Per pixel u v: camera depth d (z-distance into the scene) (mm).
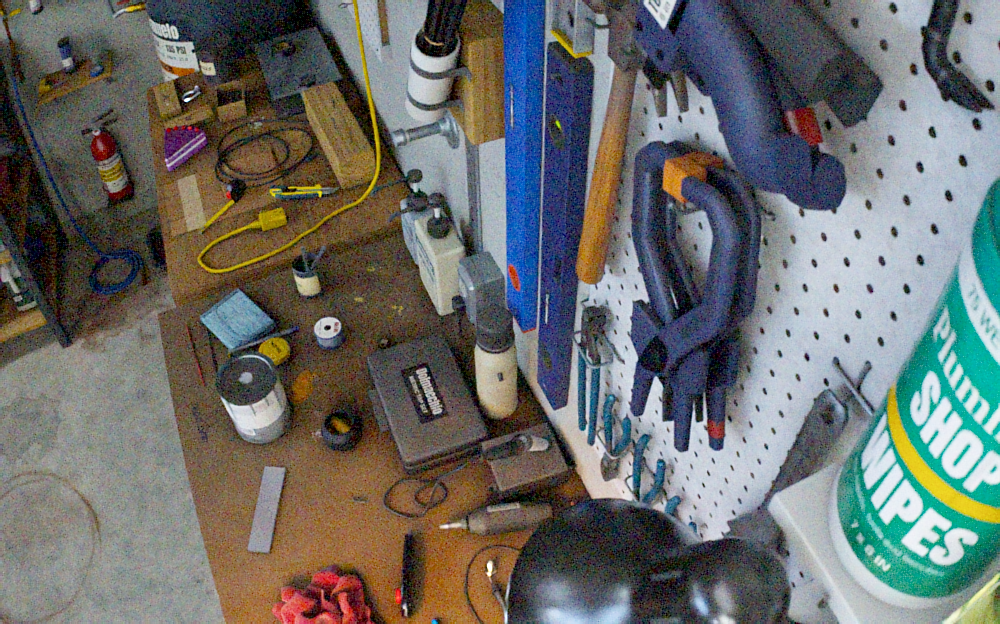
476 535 1257
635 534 456
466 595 1187
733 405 708
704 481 815
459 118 1070
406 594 1148
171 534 2236
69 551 2167
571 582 446
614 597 427
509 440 1312
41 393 2561
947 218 397
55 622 1999
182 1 2154
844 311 517
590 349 952
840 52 343
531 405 1419
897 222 439
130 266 2969
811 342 565
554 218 982
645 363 693
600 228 784
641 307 679
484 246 1432
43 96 2425
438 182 1607
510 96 985
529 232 1119
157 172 1934
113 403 2544
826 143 479
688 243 695
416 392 1373
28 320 2578
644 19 464
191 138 1943
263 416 1308
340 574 1207
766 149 401
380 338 1517
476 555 1232
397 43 1566
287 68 2157
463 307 1417
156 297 2861
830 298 527
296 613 1109
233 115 2064
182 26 2226
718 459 769
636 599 415
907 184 421
